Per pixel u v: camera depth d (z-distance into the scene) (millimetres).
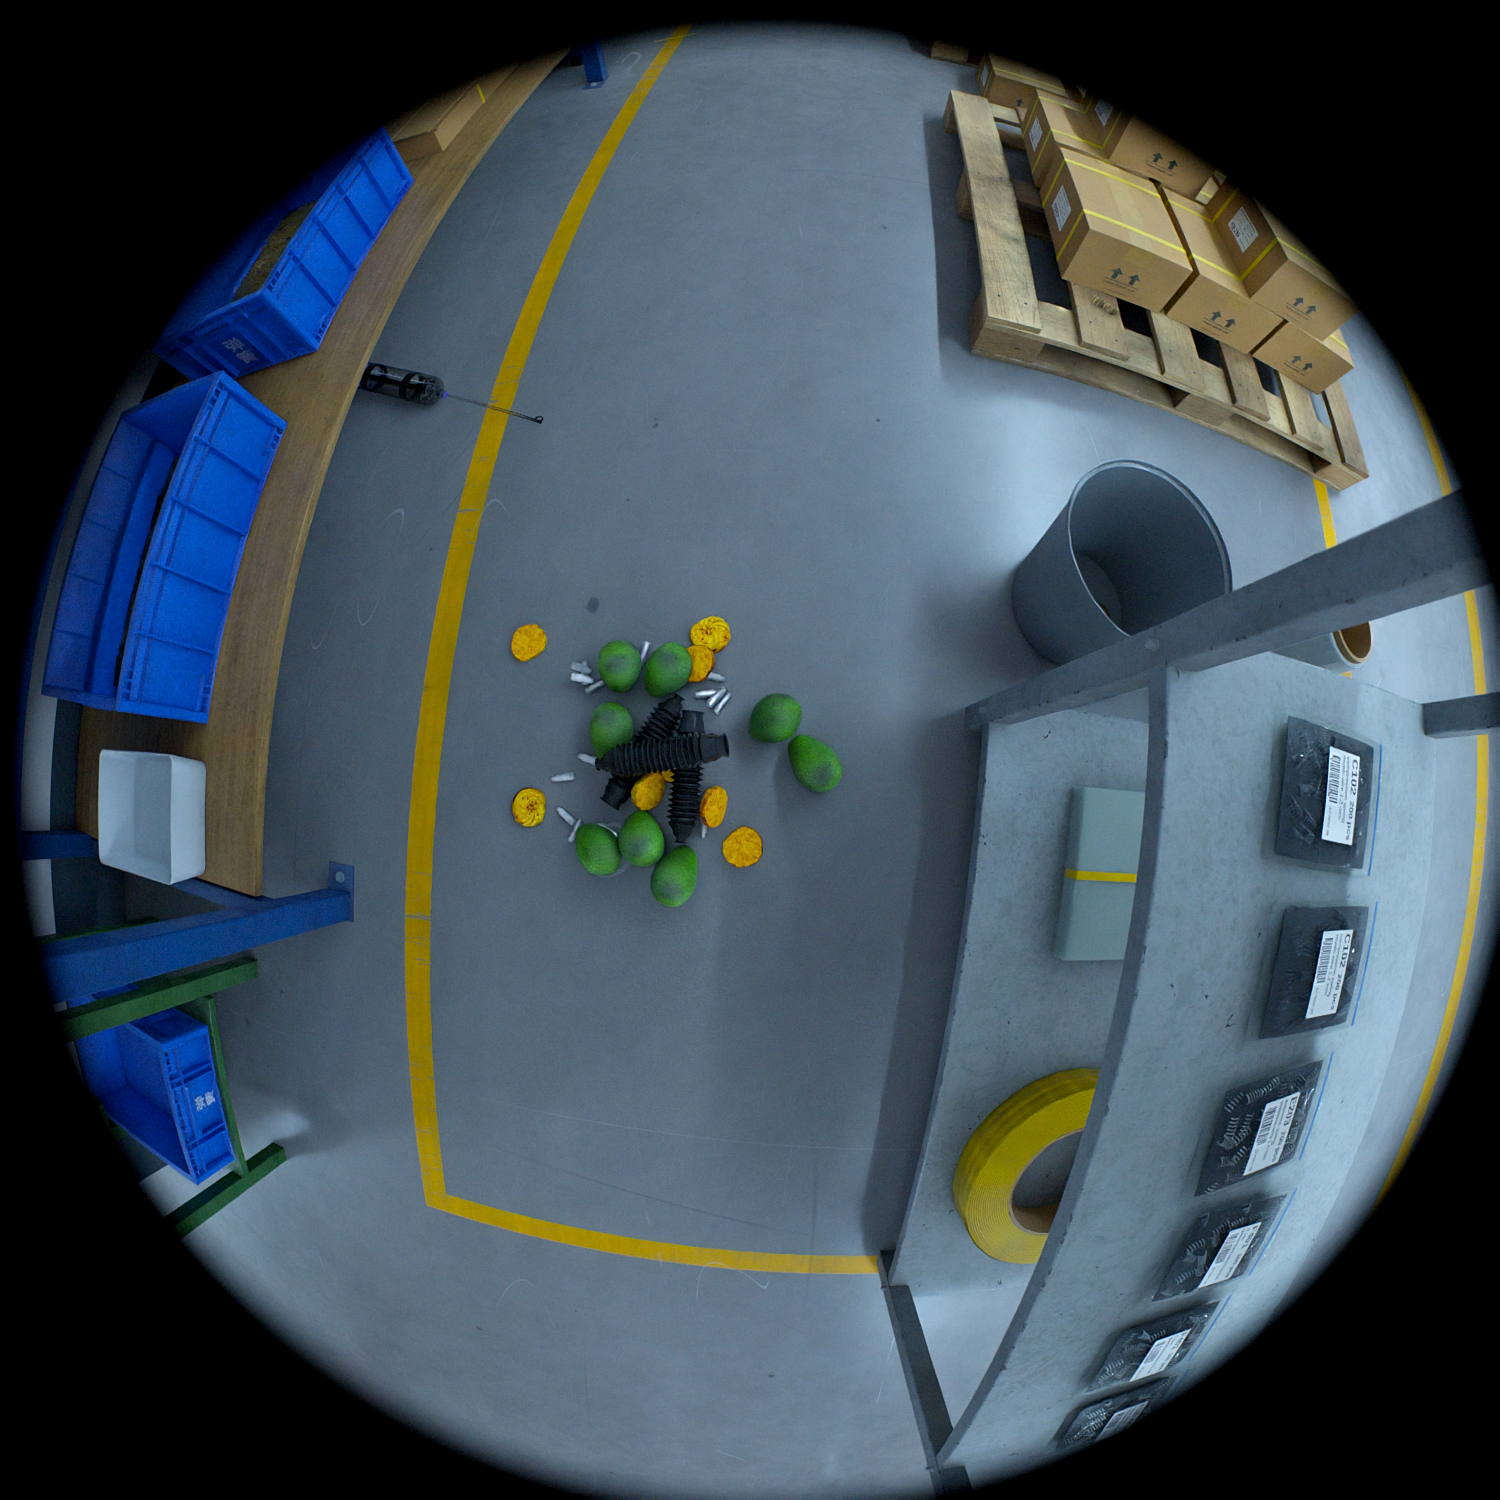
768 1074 1017
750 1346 993
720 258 1067
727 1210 1007
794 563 1044
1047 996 904
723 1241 1004
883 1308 999
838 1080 1017
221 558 789
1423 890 454
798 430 1052
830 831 1031
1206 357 1071
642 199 1074
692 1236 1004
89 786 823
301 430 847
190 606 739
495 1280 994
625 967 1021
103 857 730
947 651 1041
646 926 1024
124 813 795
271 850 1022
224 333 682
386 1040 1012
